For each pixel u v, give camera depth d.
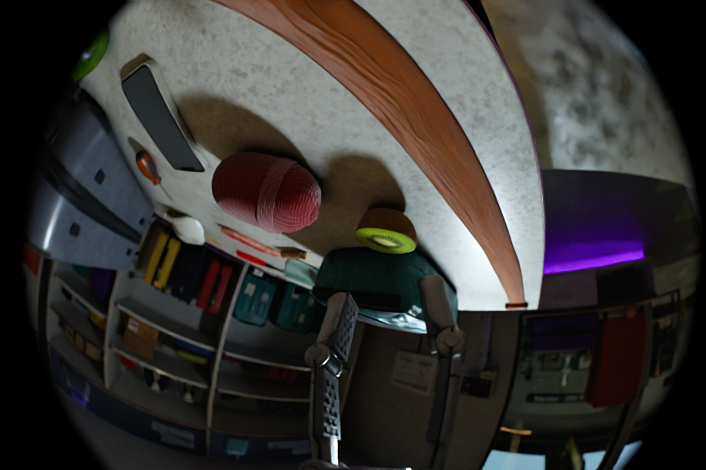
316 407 0.056
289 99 0.092
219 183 0.119
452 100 0.074
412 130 0.095
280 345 2.067
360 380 2.580
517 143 0.080
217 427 1.014
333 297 0.108
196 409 1.084
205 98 0.087
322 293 0.274
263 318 1.709
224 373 1.532
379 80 0.071
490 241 0.169
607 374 0.398
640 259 0.386
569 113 0.111
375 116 0.095
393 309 0.209
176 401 0.984
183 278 1.209
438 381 0.053
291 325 1.873
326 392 0.063
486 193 0.121
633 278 0.448
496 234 0.156
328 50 0.058
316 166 0.147
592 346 0.588
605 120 0.076
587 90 0.067
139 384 0.758
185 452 0.629
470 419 1.340
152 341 0.895
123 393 0.469
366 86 0.076
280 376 1.681
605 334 0.562
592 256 0.806
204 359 1.224
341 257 0.282
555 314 0.909
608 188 0.383
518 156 0.087
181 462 0.480
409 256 0.224
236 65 0.067
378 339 2.740
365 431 2.034
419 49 0.055
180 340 1.090
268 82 0.081
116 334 0.681
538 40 0.061
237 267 1.882
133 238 0.276
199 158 0.146
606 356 0.478
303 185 0.132
